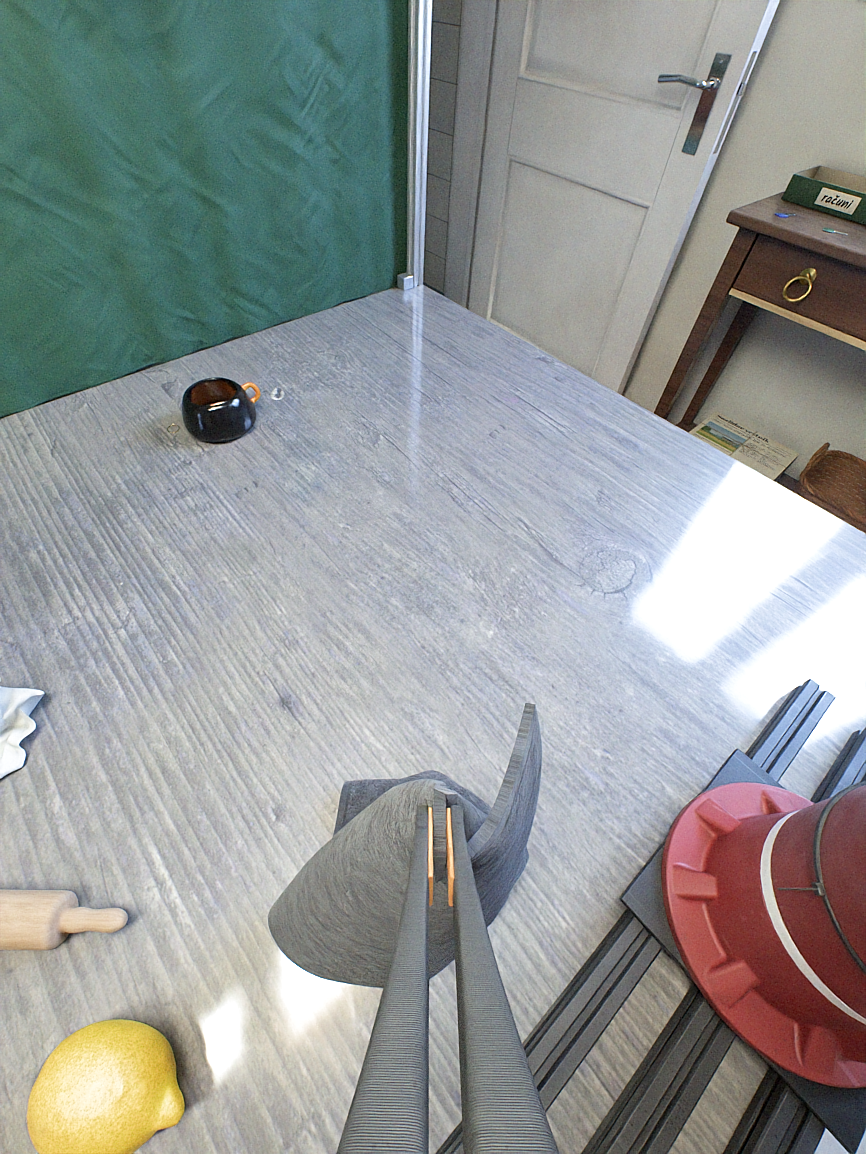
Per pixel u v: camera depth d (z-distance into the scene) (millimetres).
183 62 686
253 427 822
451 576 647
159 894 426
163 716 521
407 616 607
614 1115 345
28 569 631
